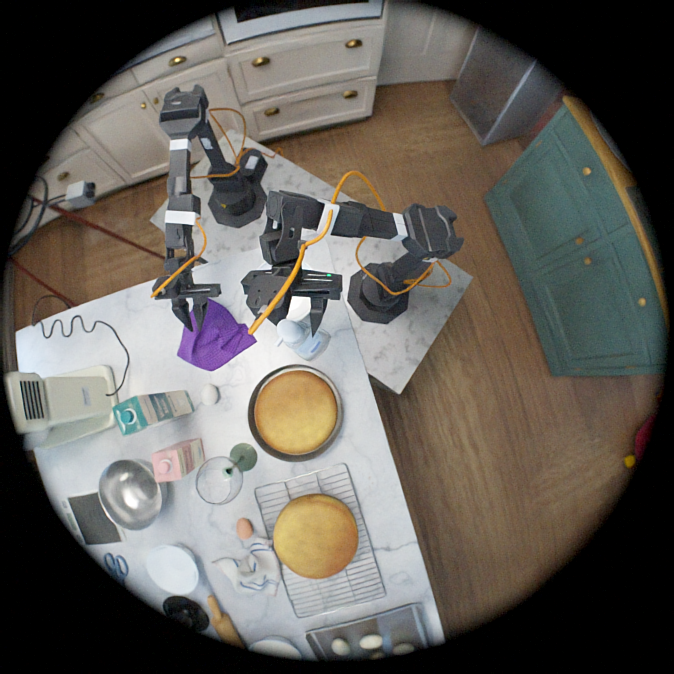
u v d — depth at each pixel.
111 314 0.813
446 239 0.535
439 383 1.697
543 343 1.719
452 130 1.963
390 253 0.996
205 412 0.776
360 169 1.900
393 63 1.836
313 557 0.664
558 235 1.395
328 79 1.484
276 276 0.353
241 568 0.680
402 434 1.651
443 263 0.993
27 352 0.791
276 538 0.674
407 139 1.943
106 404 0.722
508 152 1.945
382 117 1.969
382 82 1.989
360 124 1.957
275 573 0.684
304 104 1.621
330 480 0.753
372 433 0.773
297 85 1.472
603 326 1.267
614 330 1.207
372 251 0.997
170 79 1.199
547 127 1.218
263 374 0.793
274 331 0.811
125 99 1.196
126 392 0.780
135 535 0.719
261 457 0.760
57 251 1.798
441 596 1.504
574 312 1.432
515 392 1.692
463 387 1.694
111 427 0.736
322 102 1.642
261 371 0.794
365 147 1.927
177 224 0.597
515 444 1.646
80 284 1.763
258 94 1.458
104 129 1.305
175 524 0.728
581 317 1.393
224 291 0.826
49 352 0.792
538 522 1.572
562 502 1.590
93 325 0.801
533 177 1.430
